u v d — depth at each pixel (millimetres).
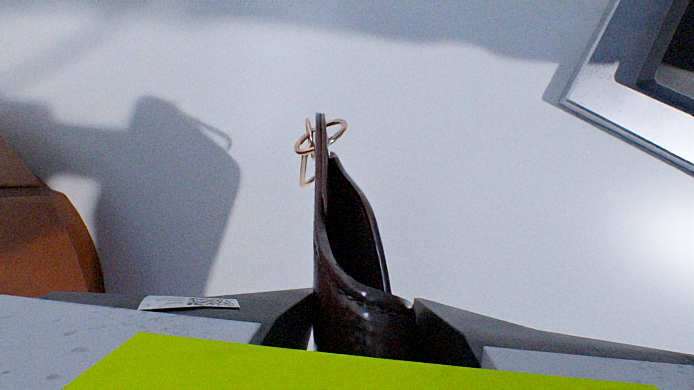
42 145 263
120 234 268
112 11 252
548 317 267
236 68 254
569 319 267
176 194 264
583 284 264
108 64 256
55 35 255
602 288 264
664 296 264
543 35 247
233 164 261
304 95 255
